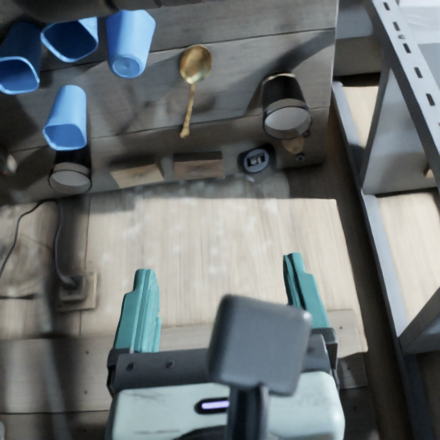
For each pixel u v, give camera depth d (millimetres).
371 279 870
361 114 1075
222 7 651
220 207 990
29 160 919
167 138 899
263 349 114
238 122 875
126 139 891
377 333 817
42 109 799
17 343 863
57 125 761
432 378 764
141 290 260
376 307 841
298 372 115
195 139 909
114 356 217
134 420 174
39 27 649
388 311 809
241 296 117
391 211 937
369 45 1044
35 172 956
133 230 986
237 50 724
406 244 897
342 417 170
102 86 767
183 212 994
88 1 141
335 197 970
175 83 776
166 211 1001
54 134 751
